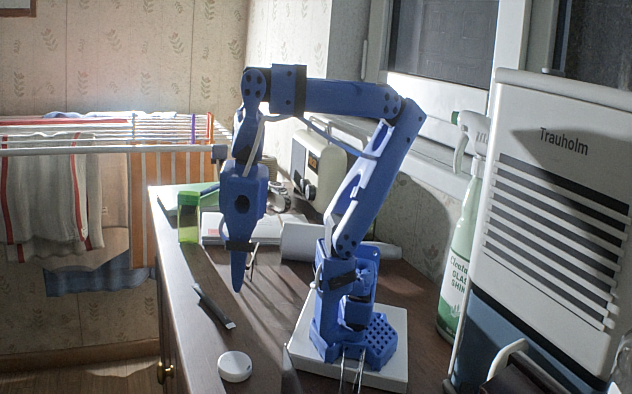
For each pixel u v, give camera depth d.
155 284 1.759
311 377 0.446
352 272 0.411
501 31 0.667
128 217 1.208
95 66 1.441
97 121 1.293
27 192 1.020
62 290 1.426
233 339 0.488
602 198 0.263
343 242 0.394
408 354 0.503
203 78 1.667
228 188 0.361
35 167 1.026
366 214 0.392
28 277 1.467
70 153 0.977
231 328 0.507
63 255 1.134
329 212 0.443
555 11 0.597
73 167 1.071
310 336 0.478
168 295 0.552
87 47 1.409
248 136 0.362
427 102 0.855
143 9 1.482
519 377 0.268
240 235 0.373
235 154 0.382
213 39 1.649
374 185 0.391
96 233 1.181
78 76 1.416
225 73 1.708
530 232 0.325
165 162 1.237
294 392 0.303
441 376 0.469
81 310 1.611
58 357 1.582
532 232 0.324
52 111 1.393
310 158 0.904
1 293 1.417
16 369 1.491
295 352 0.454
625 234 0.244
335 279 0.409
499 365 0.318
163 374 0.702
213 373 0.428
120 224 1.276
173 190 0.903
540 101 0.313
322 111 0.373
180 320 0.503
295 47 1.233
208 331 0.493
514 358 0.281
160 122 1.508
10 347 1.474
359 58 1.097
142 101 1.564
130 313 1.728
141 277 1.598
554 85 0.301
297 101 0.363
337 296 0.428
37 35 1.303
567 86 0.290
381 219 0.858
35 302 1.500
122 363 1.717
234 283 0.401
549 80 0.306
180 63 1.605
